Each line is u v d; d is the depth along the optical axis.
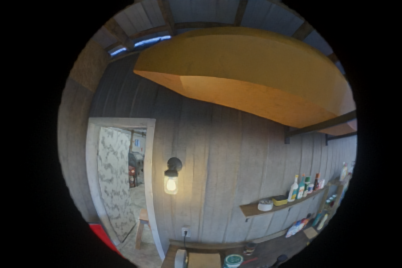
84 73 0.555
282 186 0.819
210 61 0.329
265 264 0.295
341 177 0.600
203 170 0.837
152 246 1.083
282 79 0.297
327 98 0.252
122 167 1.625
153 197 0.803
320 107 0.295
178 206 0.801
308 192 0.709
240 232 0.765
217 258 0.429
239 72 0.327
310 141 0.892
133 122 0.854
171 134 0.876
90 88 0.783
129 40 0.820
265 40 0.246
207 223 0.782
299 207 0.790
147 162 0.816
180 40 0.323
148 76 0.480
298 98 0.322
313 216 0.744
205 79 0.379
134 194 3.266
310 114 0.390
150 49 0.418
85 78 0.614
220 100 0.533
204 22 0.779
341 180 0.581
